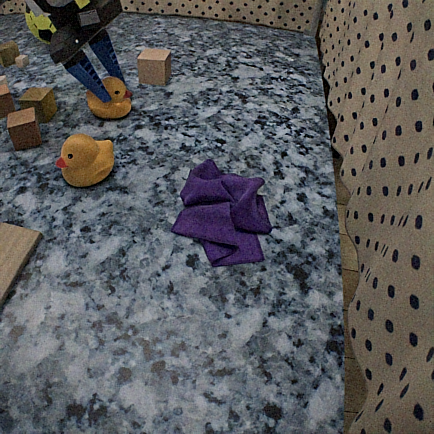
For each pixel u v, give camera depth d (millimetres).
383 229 385
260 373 349
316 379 345
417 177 314
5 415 292
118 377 336
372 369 329
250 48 931
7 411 296
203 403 325
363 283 378
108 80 605
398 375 277
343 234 1502
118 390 327
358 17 567
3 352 338
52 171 540
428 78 299
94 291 402
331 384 342
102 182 529
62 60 509
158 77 735
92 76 558
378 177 404
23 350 343
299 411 322
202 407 322
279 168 576
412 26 345
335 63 767
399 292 287
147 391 329
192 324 383
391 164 377
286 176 563
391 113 373
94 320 377
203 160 577
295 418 317
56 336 359
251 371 350
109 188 521
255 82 784
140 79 743
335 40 759
